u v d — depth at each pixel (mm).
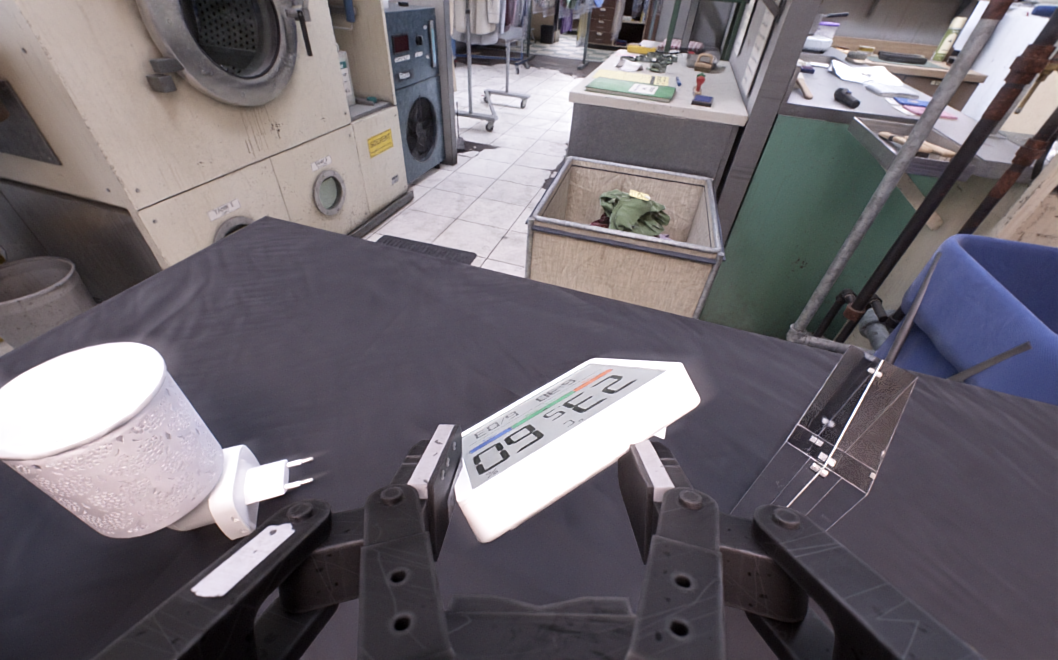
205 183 1438
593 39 8250
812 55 2309
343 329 481
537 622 68
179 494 256
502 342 480
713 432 401
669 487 104
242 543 84
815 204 1438
